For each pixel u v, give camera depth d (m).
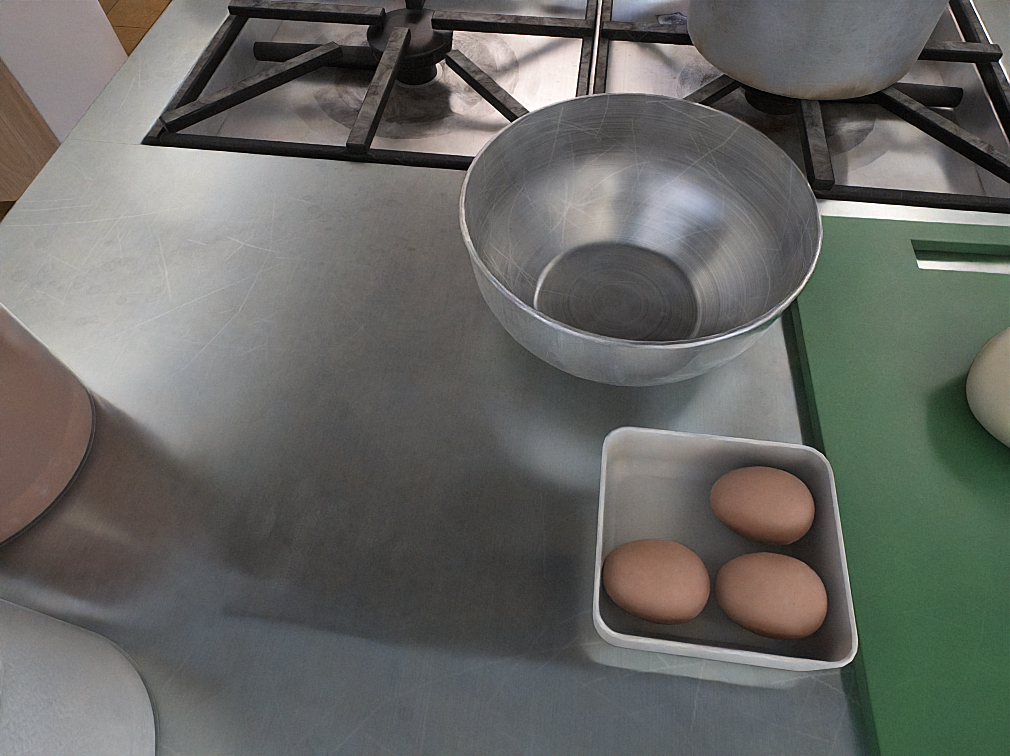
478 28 0.665
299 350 0.455
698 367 0.362
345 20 0.676
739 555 0.371
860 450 0.396
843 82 0.562
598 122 0.461
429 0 0.808
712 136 0.447
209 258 0.503
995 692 0.323
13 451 0.353
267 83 0.612
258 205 0.535
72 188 0.548
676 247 0.489
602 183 0.492
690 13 0.624
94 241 0.514
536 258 0.484
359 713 0.332
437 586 0.366
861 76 0.559
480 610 0.359
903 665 0.330
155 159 0.567
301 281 0.490
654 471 0.399
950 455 0.393
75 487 0.401
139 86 0.626
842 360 0.431
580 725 0.328
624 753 0.321
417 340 0.459
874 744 0.315
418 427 0.421
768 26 0.543
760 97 0.645
